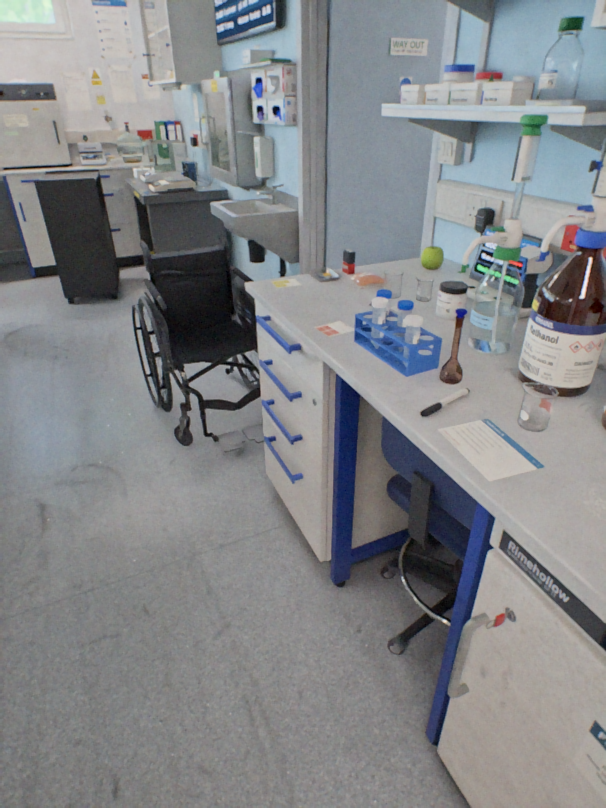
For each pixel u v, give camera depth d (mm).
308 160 2688
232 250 4252
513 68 1394
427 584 1684
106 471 2208
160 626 1558
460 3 1370
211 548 1826
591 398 970
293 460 1644
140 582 1700
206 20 3324
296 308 1396
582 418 911
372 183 2858
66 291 3920
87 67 4572
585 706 710
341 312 1368
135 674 1429
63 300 4091
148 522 1941
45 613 1601
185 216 3916
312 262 2967
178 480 2153
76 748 1267
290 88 2546
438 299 1319
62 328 3591
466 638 872
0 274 4714
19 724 1317
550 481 763
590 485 754
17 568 1755
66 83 4562
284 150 2870
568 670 724
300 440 1511
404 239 3135
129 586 1687
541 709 799
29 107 4020
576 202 1312
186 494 2076
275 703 1357
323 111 2602
